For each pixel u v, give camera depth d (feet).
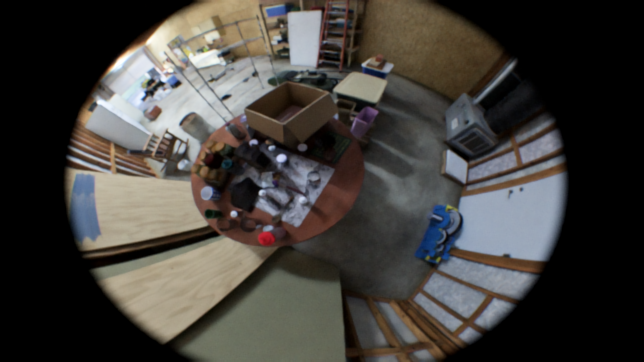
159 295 0.618
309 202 2.532
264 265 3.180
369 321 2.449
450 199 5.285
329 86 6.750
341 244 5.028
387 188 5.567
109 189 1.268
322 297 2.540
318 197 2.579
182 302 0.792
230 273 2.093
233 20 3.979
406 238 4.949
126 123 3.746
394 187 5.568
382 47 5.990
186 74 11.573
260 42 8.044
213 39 6.589
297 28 4.693
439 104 7.153
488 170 3.946
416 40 3.852
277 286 2.486
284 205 2.545
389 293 4.206
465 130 4.187
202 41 6.622
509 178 2.527
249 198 2.516
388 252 4.831
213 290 1.417
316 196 2.575
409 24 2.576
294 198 2.576
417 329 1.526
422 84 7.897
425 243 4.534
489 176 3.644
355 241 5.040
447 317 1.504
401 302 3.791
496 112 2.303
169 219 2.484
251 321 1.152
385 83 4.555
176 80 9.067
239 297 1.652
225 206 2.572
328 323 1.580
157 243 1.620
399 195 5.467
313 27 4.451
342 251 4.946
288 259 4.057
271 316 1.447
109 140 3.006
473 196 4.365
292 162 2.768
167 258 1.511
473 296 1.448
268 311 1.562
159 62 9.022
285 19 4.627
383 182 5.642
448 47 2.893
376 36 5.027
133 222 1.423
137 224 1.487
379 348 0.919
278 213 2.483
